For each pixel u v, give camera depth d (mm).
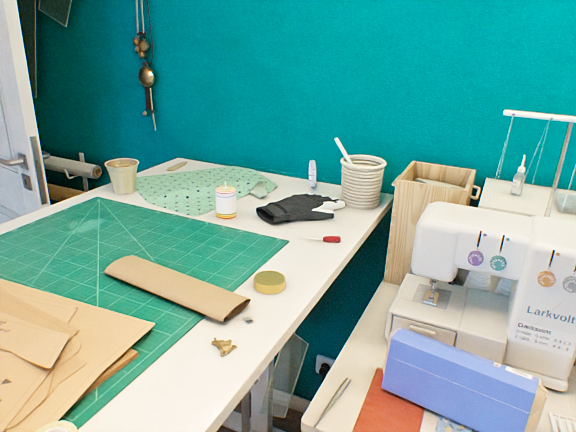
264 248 1062
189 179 1499
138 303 845
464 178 1327
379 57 1362
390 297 1250
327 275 964
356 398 910
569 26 1143
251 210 1279
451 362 835
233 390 658
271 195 1392
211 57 1596
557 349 906
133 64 1745
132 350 717
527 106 1241
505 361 963
